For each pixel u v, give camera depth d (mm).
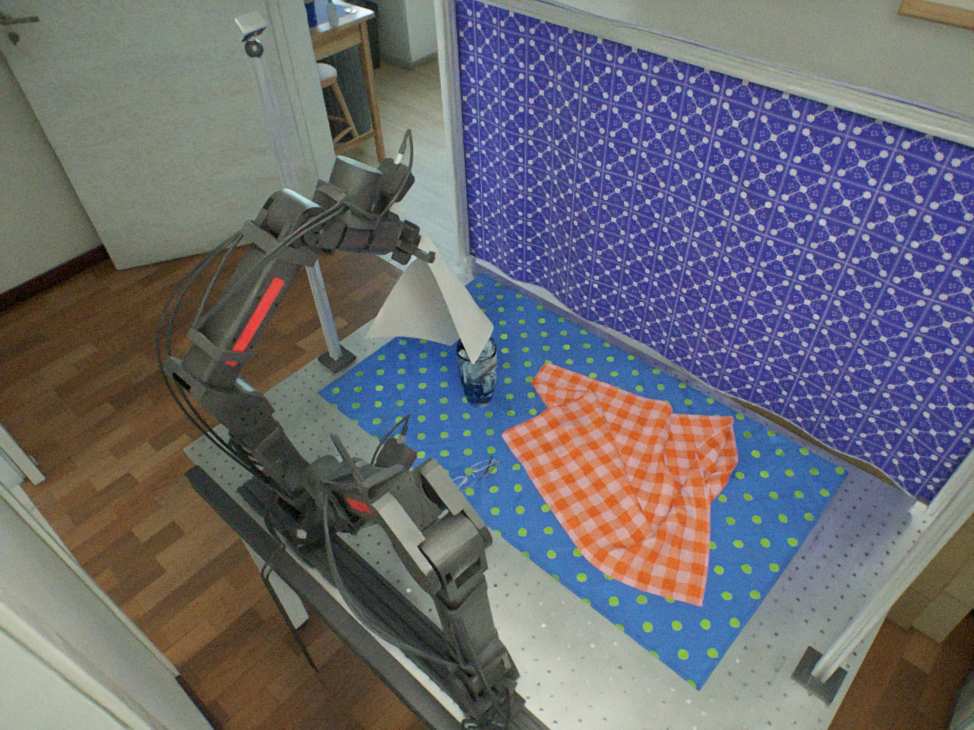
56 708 557
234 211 3020
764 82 981
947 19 1184
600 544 1179
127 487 2251
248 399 875
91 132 2622
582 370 1469
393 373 1477
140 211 2890
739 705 1002
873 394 1185
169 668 1767
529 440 1341
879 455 1259
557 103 1303
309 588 1147
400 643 832
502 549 1184
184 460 2321
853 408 1227
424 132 3848
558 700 1013
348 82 3573
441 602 776
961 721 1594
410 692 1029
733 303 1270
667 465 1290
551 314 1594
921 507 1210
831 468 1281
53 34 2372
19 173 2697
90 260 3053
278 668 1838
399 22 4213
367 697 1781
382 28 4346
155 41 2482
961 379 1062
